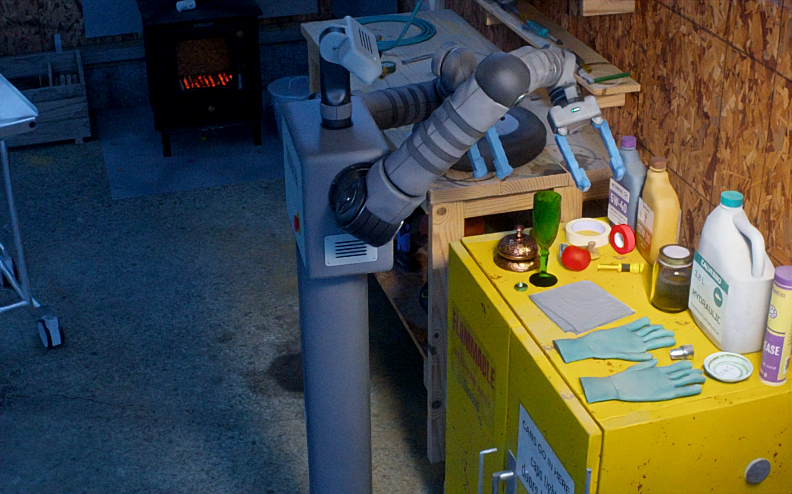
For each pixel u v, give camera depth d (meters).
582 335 2.501
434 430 3.558
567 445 2.322
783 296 2.234
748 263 2.363
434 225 3.244
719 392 2.311
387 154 2.388
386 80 3.890
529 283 2.693
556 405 2.350
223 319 4.351
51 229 4.991
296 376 4.029
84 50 6.061
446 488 3.210
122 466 3.605
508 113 3.412
